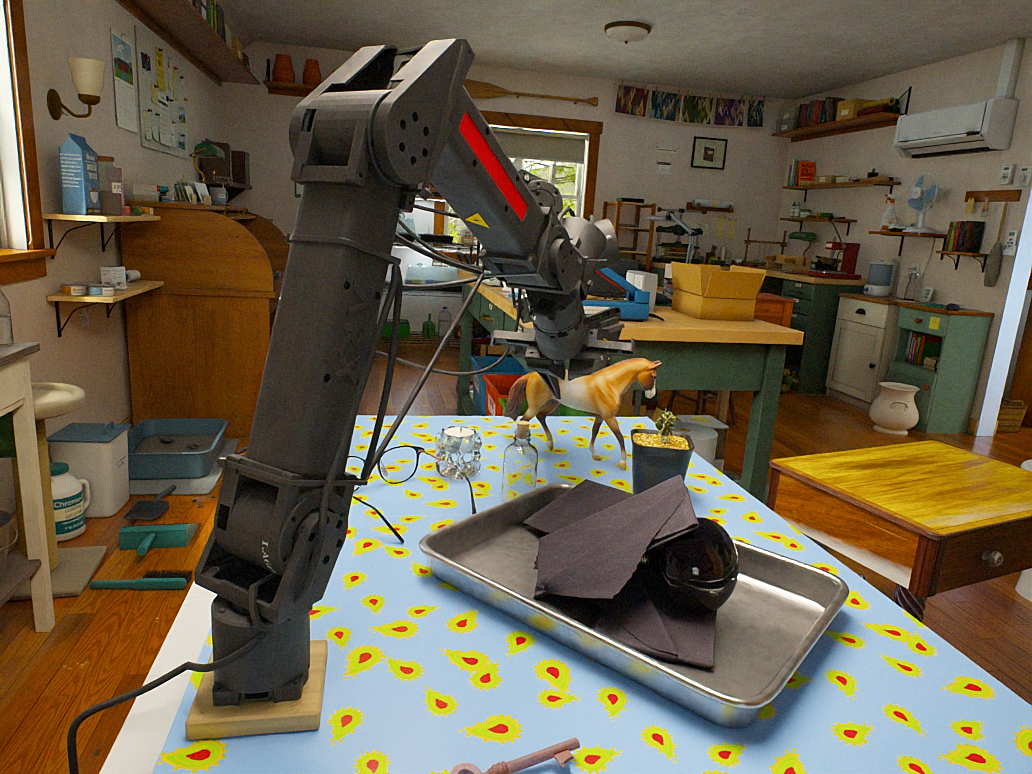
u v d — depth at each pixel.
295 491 0.426
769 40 4.586
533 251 0.642
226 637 0.428
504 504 0.730
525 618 0.562
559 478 0.902
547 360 0.821
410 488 0.838
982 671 0.545
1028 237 4.228
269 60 5.549
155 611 2.023
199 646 0.520
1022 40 4.197
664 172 6.400
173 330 3.390
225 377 3.490
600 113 6.162
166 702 0.460
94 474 2.541
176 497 2.810
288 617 0.423
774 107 6.462
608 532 0.628
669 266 2.665
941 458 1.542
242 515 0.438
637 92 6.141
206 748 0.420
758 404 2.204
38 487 1.819
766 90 6.154
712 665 0.521
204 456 2.973
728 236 6.671
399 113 0.429
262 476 0.431
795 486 1.398
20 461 1.779
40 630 1.891
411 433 1.049
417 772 0.412
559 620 0.526
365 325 0.458
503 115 5.982
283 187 5.793
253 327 3.460
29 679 1.708
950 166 4.736
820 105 5.807
